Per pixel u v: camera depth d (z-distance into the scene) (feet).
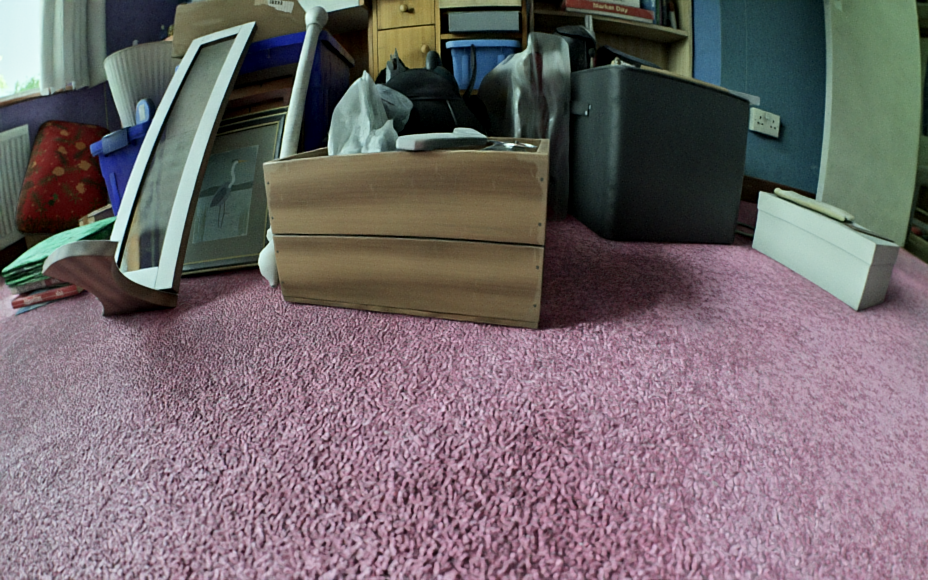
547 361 1.166
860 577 0.361
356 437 0.901
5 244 2.698
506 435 0.902
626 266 1.848
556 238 2.224
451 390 1.053
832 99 2.773
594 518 0.682
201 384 1.057
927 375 0.789
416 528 0.687
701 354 1.153
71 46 2.933
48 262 0.997
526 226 1.179
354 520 0.697
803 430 0.771
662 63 4.927
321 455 0.843
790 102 3.375
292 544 0.631
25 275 1.578
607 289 1.613
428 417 0.965
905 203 2.895
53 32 2.525
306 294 1.502
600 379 1.069
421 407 1.000
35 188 2.644
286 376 1.111
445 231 1.252
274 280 1.654
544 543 0.640
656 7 3.998
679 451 0.801
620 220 2.122
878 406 0.756
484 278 1.285
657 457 0.797
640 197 2.068
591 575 0.570
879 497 0.491
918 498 0.409
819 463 0.660
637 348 1.203
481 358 1.187
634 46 4.914
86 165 3.465
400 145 1.136
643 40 4.835
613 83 1.825
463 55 3.950
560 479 0.776
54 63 2.864
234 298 1.612
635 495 0.717
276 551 0.613
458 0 3.659
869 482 0.543
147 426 0.871
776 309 1.417
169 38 3.938
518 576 0.590
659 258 1.961
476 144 1.433
